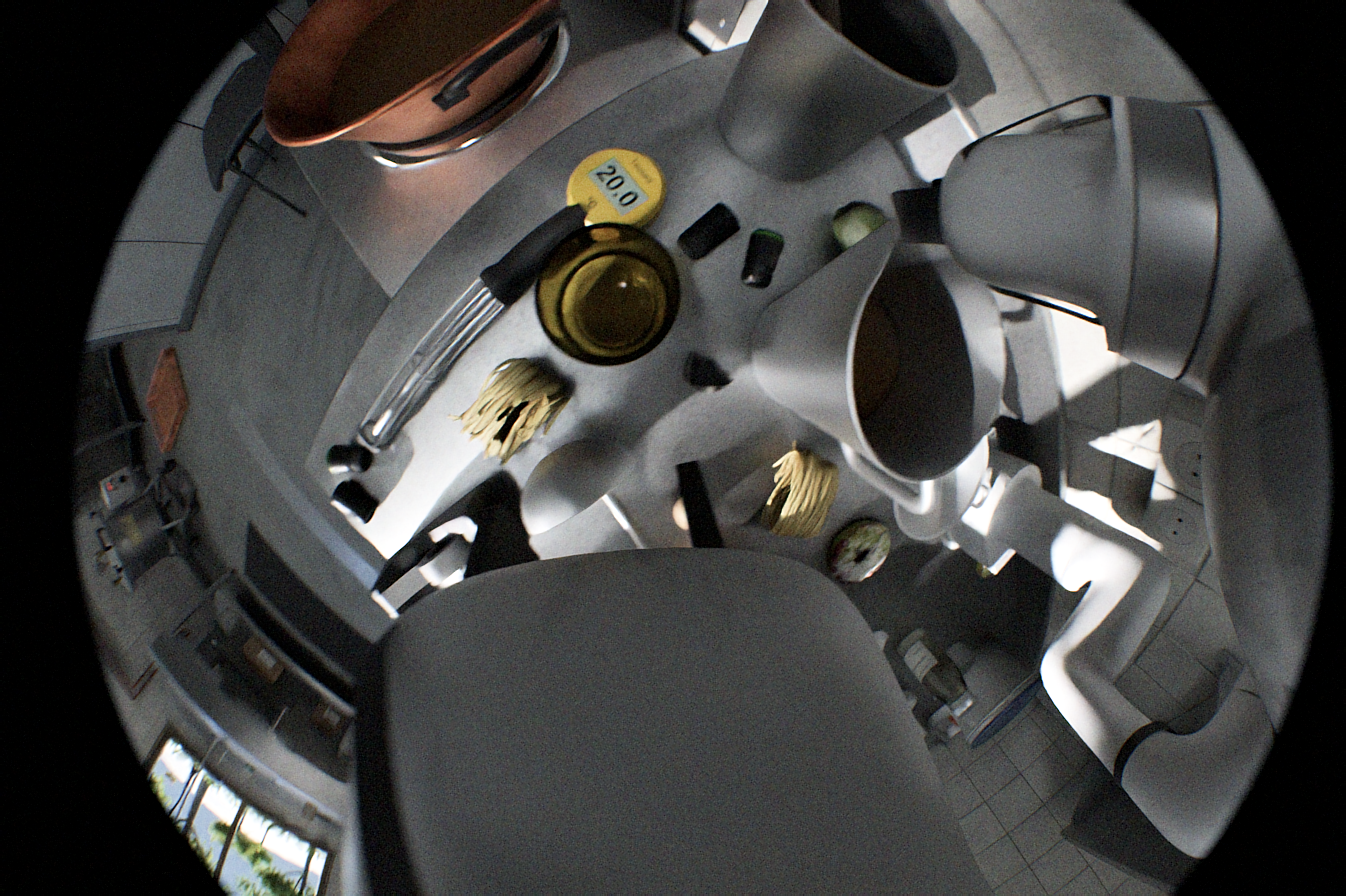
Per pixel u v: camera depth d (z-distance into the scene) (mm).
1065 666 162
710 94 176
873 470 231
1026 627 565
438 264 189
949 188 60
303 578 1010
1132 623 127
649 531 303
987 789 602
